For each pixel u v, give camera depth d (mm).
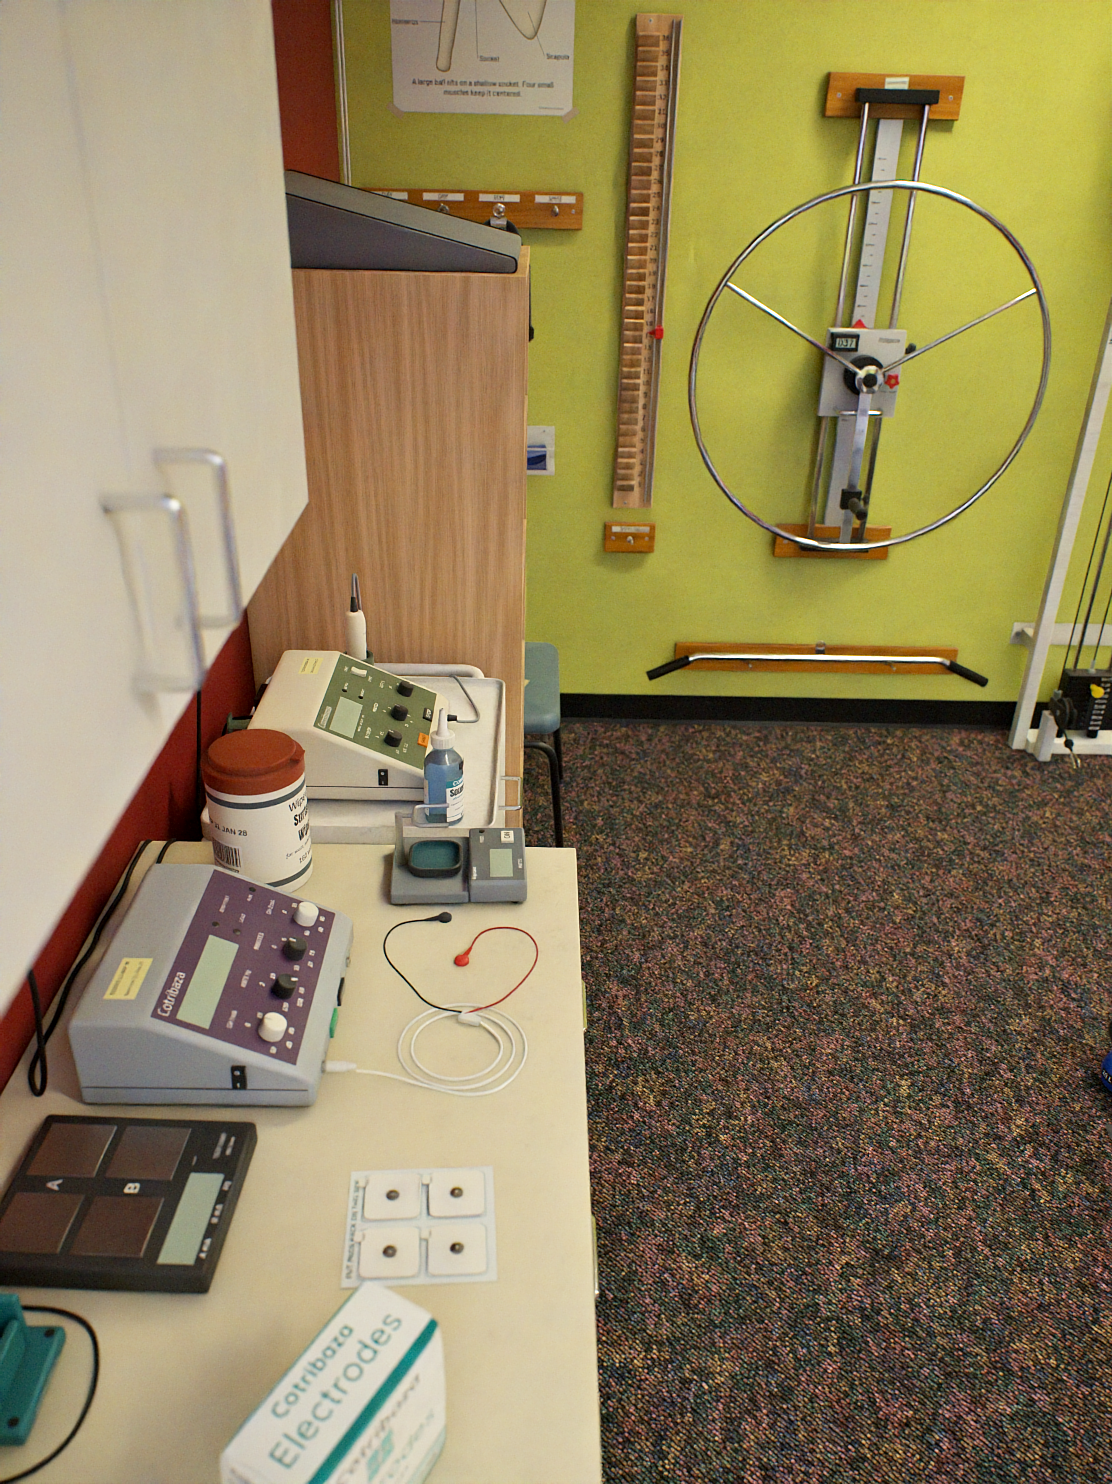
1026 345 3268
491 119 3004
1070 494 3330
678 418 3360
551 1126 1161
